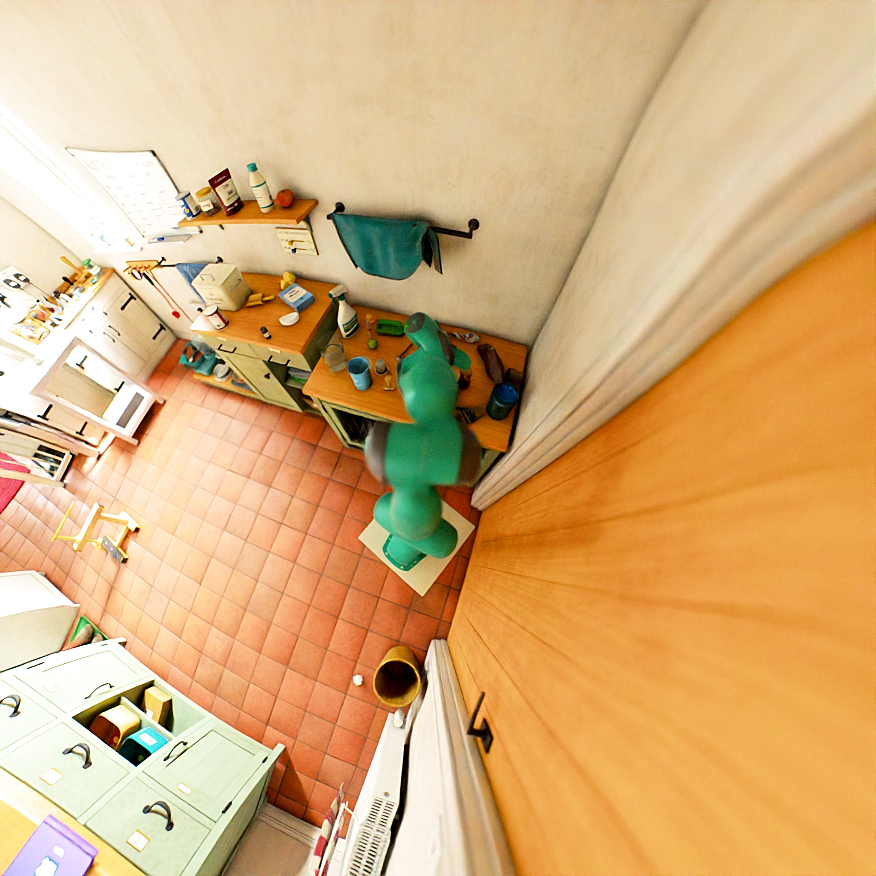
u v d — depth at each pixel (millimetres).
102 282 1552
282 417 2062
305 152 761
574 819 243
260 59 528
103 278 1547
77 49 625
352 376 1140
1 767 725
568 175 632
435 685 997
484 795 419
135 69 611
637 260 422
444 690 910
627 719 254
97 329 1660
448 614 1580
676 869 160
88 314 1552
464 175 735
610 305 515
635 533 376
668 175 326
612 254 544
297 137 712
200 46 537
